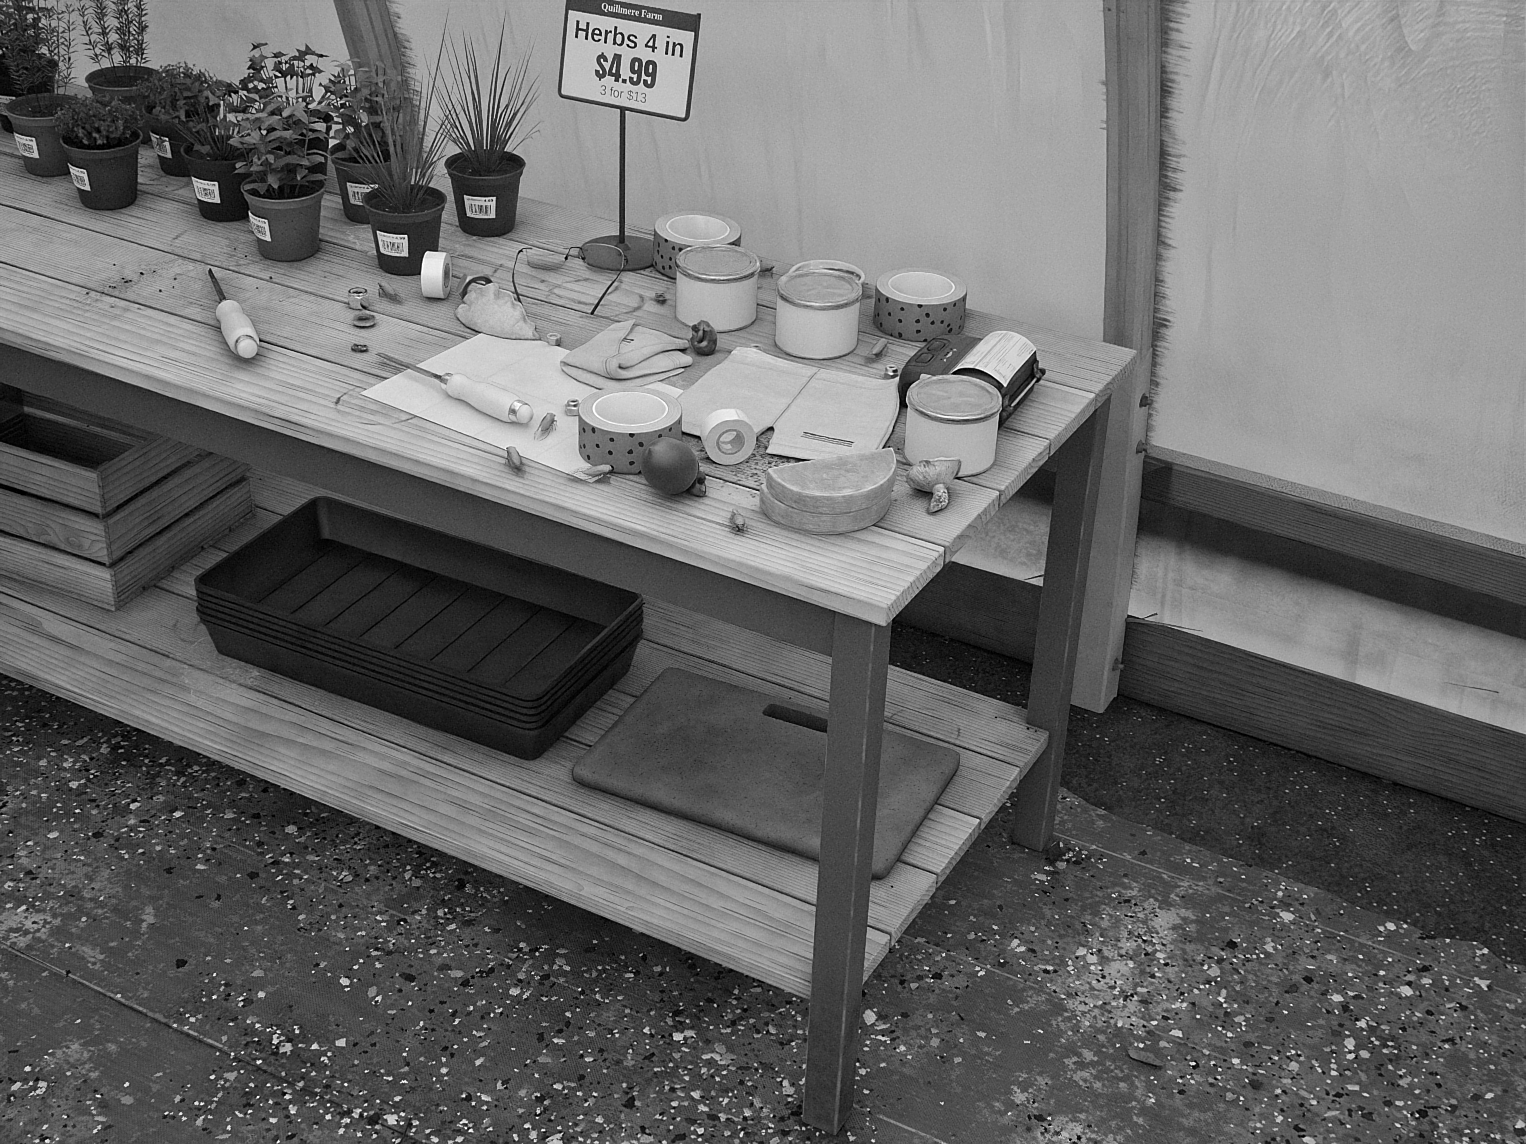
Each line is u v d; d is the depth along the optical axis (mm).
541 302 2680
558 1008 2664
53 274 2698
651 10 2667
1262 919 2860
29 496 3284
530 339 2579
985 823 2718
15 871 2849
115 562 3017
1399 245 2635
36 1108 2489
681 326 2634
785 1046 2621
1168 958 2786
